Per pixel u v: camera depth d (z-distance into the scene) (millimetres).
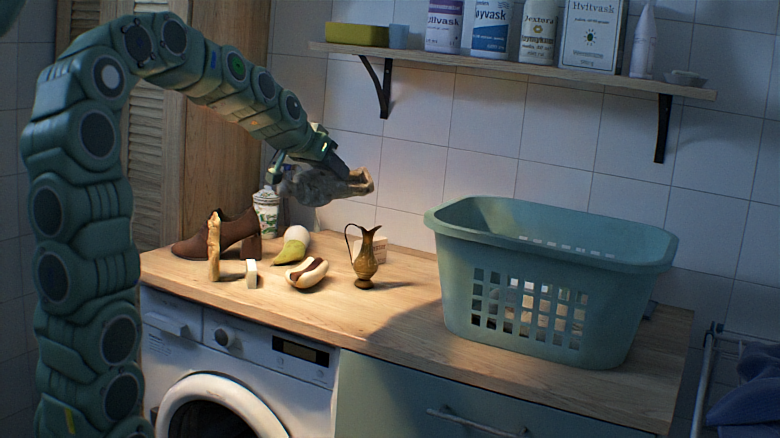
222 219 1823
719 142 1646
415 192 2021
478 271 1664
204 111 1946
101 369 855
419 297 1671
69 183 816
